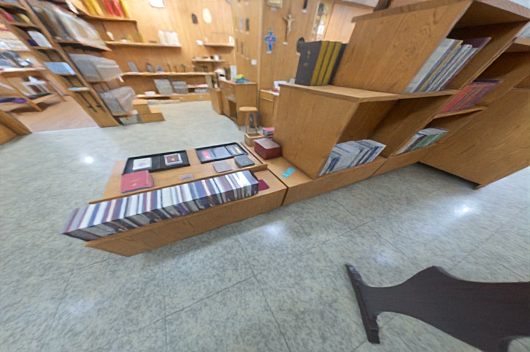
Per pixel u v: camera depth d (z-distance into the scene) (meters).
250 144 1.335
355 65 0.735
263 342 0.625
